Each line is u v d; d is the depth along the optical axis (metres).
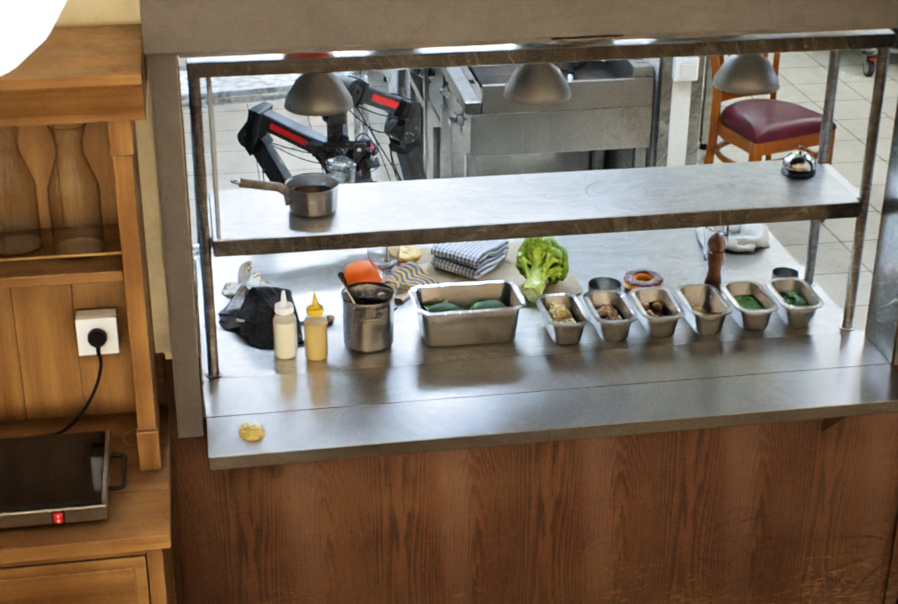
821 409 3.395
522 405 3.384
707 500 3.660
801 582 3.821
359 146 4.006
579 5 2.937
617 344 3.659
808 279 3.956
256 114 4.243
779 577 3.802
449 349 3.628
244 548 3.490
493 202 3.555
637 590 3.741
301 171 7.186
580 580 3.697
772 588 3.813
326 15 2.860
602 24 2.962
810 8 3.023
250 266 3.913
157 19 2.808
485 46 3.287
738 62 3.506
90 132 2.970
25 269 2.862
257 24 2.844
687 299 3.811
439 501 3.527
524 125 5.413
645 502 3.631
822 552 3.791
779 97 8.246
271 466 3.409
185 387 3.199
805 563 3.797
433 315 3.569
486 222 3.447
